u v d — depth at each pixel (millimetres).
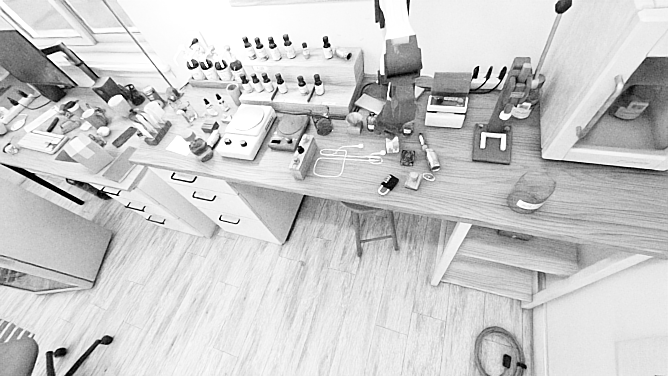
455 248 1084
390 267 1691
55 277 1799
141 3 1273
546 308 1335
